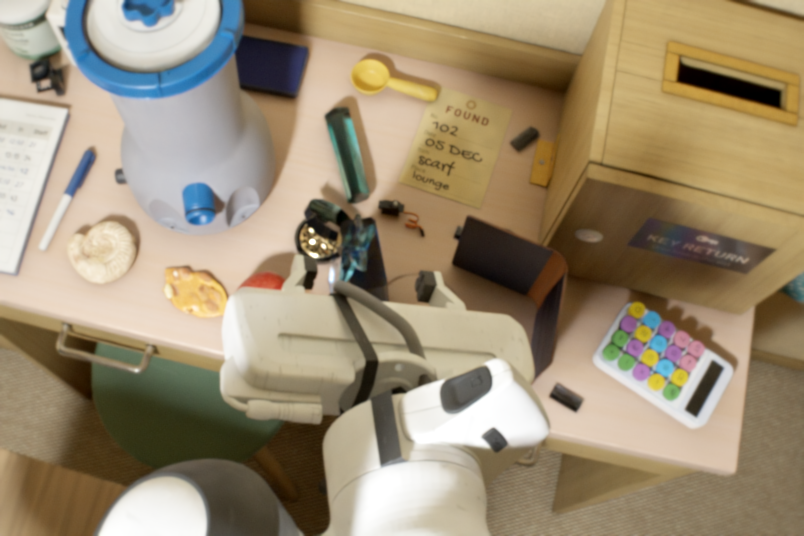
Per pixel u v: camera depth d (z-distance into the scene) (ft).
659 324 3.286
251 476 1.401
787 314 5.398
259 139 3.133
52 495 3.516
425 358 1.853
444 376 1.842
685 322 3.364
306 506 5.818
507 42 3.446
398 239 3.412
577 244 3.099
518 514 5.867
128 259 3.267
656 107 2.712
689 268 3.067
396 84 3.548
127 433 4.106
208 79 2.435
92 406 5.950
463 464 1.605
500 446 1.670
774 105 3.269
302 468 5.895
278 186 3.457
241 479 1.377
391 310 1.881
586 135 2.797
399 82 3.549
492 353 1.947
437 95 3.582
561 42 3.412
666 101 2.721
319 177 3.477
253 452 4.126
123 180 3.311
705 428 3.238
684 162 2.657
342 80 3.617
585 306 3.364
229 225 3.305
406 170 3.500
